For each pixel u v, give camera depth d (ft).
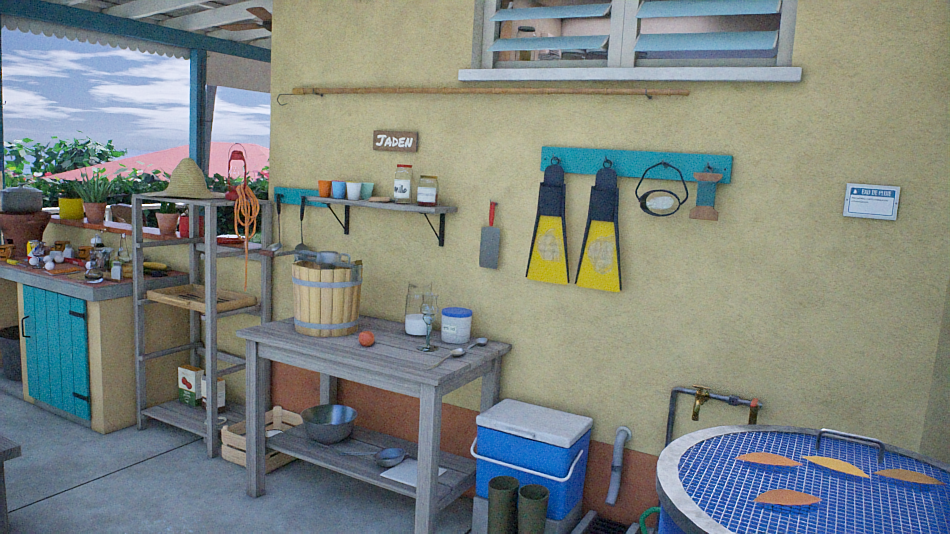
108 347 11.396
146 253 13.342
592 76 8.501
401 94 10.051
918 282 7.132
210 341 10.631
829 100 7.367
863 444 3.951
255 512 9.378
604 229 8.566
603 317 8.903
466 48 9.455
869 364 7.443
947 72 6.801
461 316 9.353
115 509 9.165
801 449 4.136
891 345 7.318
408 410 10.580
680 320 8.421
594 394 9.074
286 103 10.998
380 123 10.287
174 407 11.966
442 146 9.806
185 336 12.785
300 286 9.316
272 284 11.731
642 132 8.405
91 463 10.442
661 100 8.251
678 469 3.510
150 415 11.617
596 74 8.473
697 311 8.308
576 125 8.806
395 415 10.714
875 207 7.225
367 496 10.045
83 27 18.744
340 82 10.572
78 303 11.326
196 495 9.720
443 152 9.808
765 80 7.552
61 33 18.473
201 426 11.234
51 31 18.223
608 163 8.581
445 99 9.701
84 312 11.302
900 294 7.227
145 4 19.376
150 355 11.685
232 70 23.466
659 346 8.582
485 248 9.494
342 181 10.497
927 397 7.194
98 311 11.183
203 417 11.613
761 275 7.906
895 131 7.090
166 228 13.160
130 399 11.885
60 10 18.035
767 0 7.810
